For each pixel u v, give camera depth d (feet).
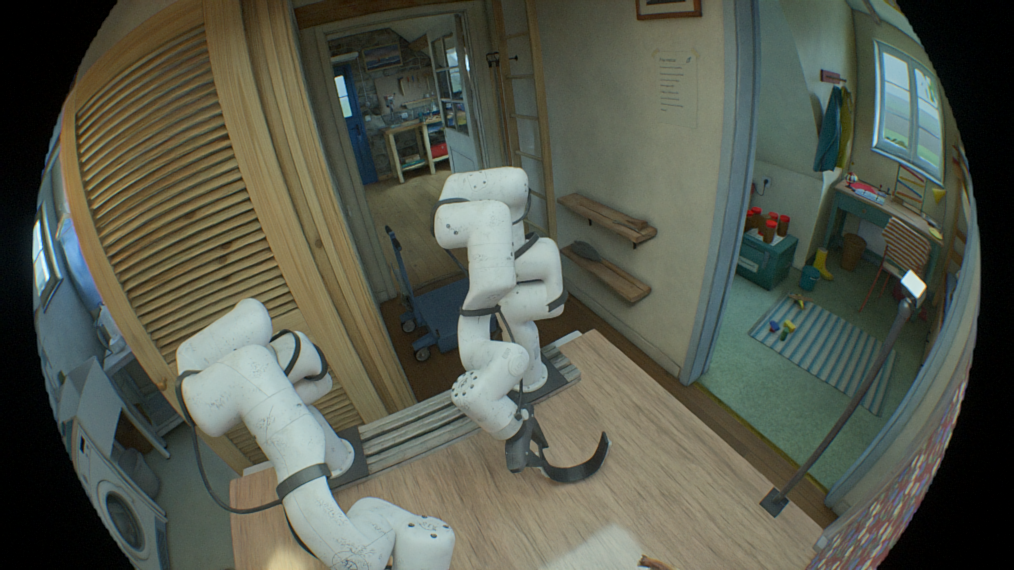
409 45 16.875
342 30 6.285
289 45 2.414
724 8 2.946
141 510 3.200
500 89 7.557
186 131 2.197
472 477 2.745
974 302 1.043
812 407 4.824
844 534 1.257
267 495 2.593
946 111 2.933
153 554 2.637
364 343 3.997
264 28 2.212
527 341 3.017
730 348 6.423
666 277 5.616
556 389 3.373
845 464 3.708
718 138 3.870
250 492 2.601
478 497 2.586
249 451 3.630
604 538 2.168
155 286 2.441
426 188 17.191
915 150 5.284
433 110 19.114
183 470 4.980
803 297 6.905
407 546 1.200
